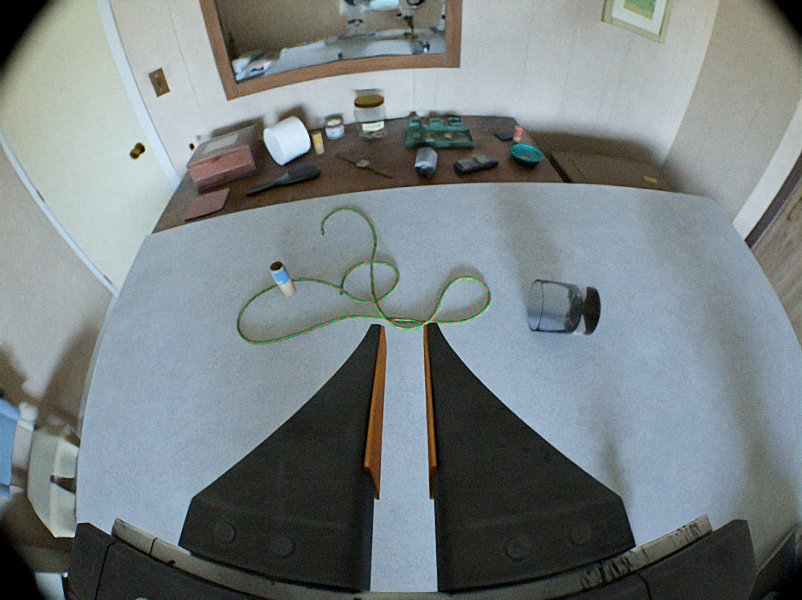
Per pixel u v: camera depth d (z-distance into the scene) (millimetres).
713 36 580
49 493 521
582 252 607
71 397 1087
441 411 72
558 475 53
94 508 299
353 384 80
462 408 72
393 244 624
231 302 558
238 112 944
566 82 959
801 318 647
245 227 676
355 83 946
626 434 399
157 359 488
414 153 916
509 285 563
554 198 705
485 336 508
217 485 51
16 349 709
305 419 70
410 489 382
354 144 964
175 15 545
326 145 972
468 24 783
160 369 477
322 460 60
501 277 573
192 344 507
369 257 607
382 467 400
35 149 632
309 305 550
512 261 594
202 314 544
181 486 362
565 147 1225
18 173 644
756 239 896
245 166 872
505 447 61
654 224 665
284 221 677
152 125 854
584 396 442
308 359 493
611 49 805
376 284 571
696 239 641
